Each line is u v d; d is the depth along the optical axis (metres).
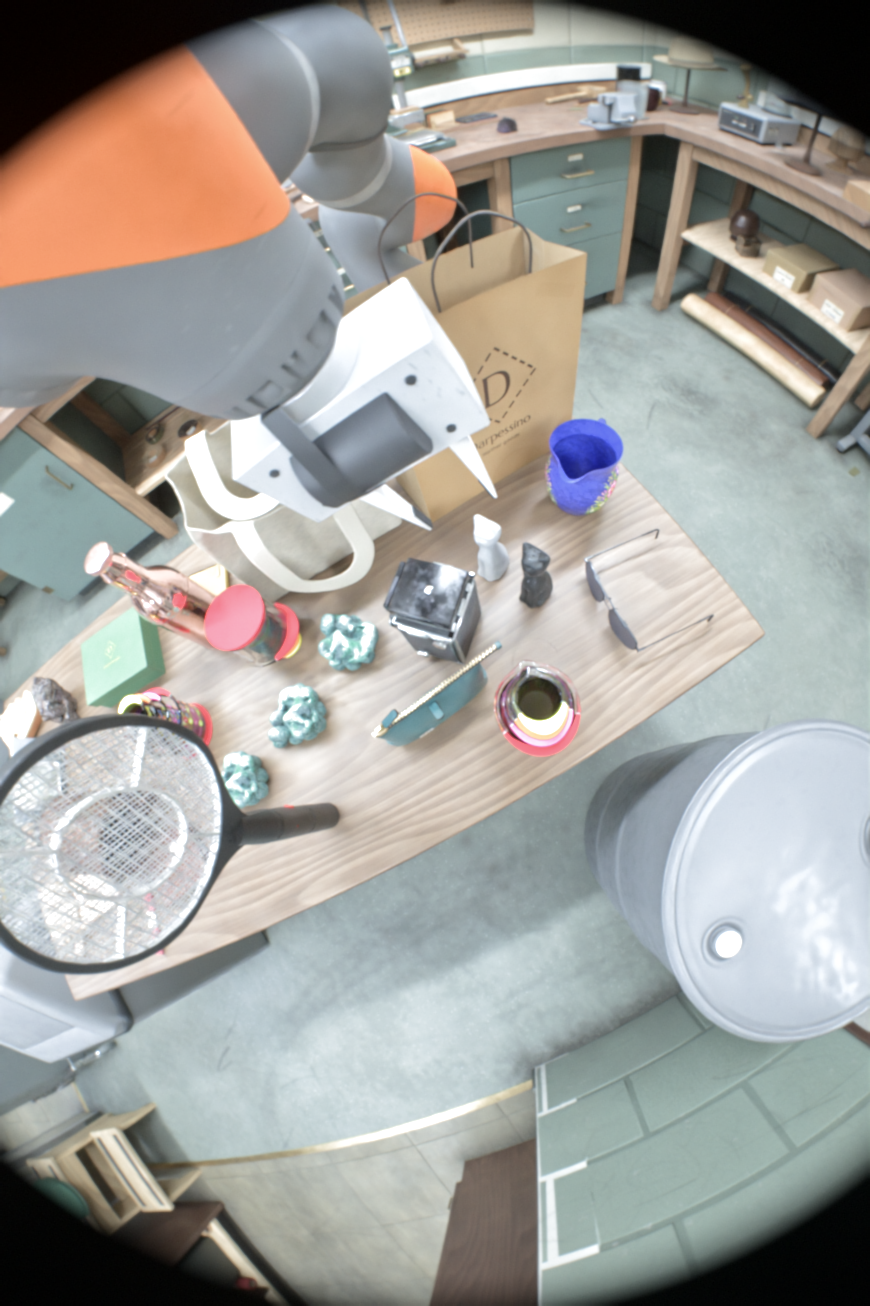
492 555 0.550
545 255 0.388
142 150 0.062
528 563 0.490
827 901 0.433
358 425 0.206
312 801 0.558
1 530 1.189
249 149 0.090
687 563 0.563
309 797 0.560
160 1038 1.155
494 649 0.480
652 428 1.502
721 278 1.603
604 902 1.108
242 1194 0.925
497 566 0.578
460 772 0.539
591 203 1.204
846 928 0.415
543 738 0.433
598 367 1.629
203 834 0.304
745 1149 0.412
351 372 0.193
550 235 1.294
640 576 0.570
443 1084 1.012
